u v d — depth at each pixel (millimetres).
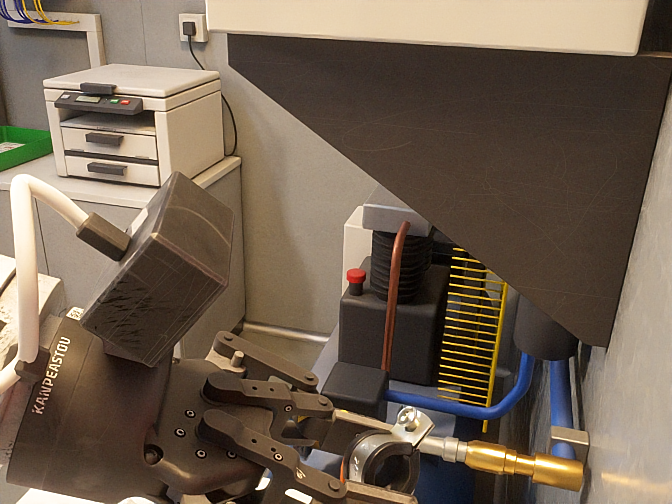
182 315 227
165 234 218
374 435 318
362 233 1443
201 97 2012
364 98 569
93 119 1970
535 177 553
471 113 548
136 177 1922
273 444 278
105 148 1918
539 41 493
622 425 495
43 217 1972
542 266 583
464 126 554
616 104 513
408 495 293
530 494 1113
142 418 250
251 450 269
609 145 527
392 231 1142
